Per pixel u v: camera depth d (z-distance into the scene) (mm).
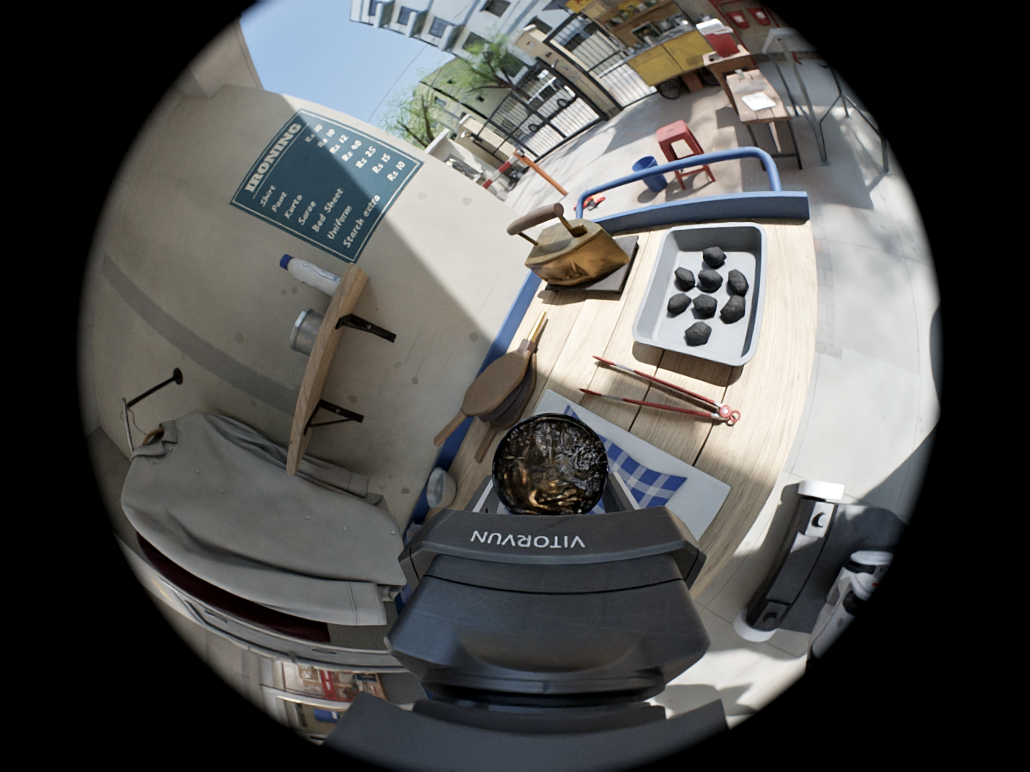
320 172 418
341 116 379
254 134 247
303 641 217
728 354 255
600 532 67
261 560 181
